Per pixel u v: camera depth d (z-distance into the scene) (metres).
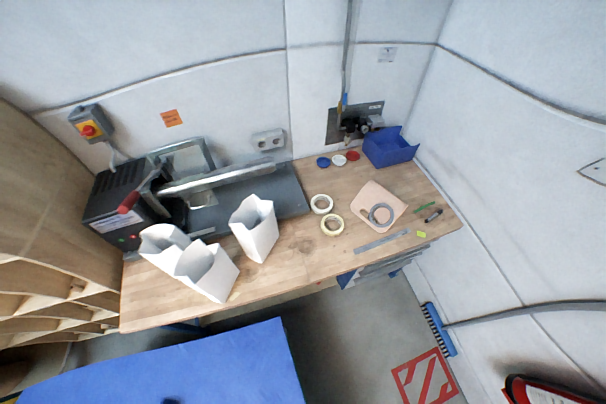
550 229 0.627
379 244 0.944
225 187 1.084
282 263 0.908
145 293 0.834
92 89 0.614
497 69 0.652
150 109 0.761
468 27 0.693
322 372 1.378
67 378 0.781
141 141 0.854
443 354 1.385
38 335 1.026
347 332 1.523
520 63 0.584
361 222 1.011
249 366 0.843
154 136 0.860
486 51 0.665
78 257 0.692
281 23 0.665
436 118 1.031
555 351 0.689
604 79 0.469
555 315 0.663
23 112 0.592
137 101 0.716
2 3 0.450
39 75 0.540
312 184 1.146
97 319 1.083
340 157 1.250
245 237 0.772
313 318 1.588
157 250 0.777
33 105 0.587
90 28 0.498
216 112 0.877
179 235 0.730
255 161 0.894
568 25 0.495
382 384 1.312
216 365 0.842
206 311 0.800
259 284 0.860
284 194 1.049
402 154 1.159
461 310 1.161
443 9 0.729
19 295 0.781
